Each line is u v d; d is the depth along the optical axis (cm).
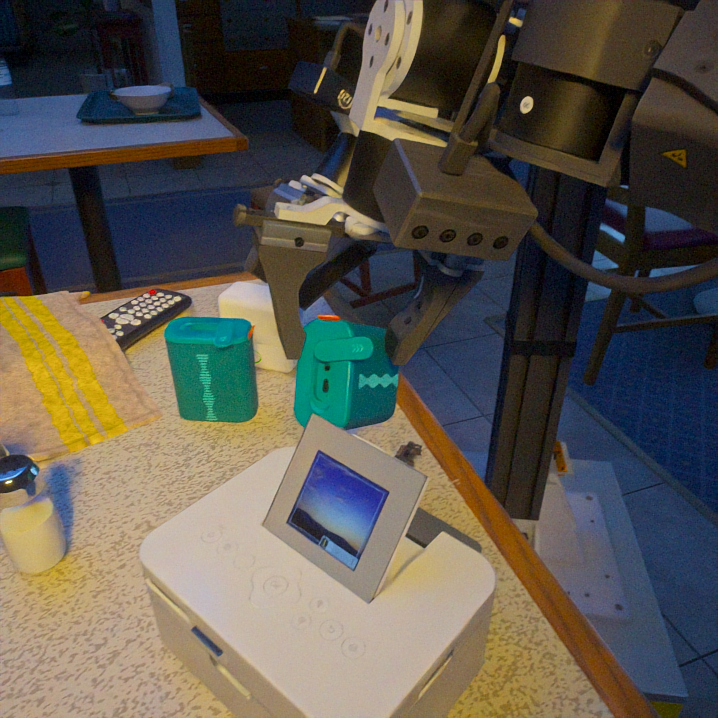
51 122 166.6
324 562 36.3
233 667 33.2
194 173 388.9
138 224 315.2
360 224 37.1
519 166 402.4
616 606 74.7
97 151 142.5
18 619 42.0
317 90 50.6
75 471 54.1
